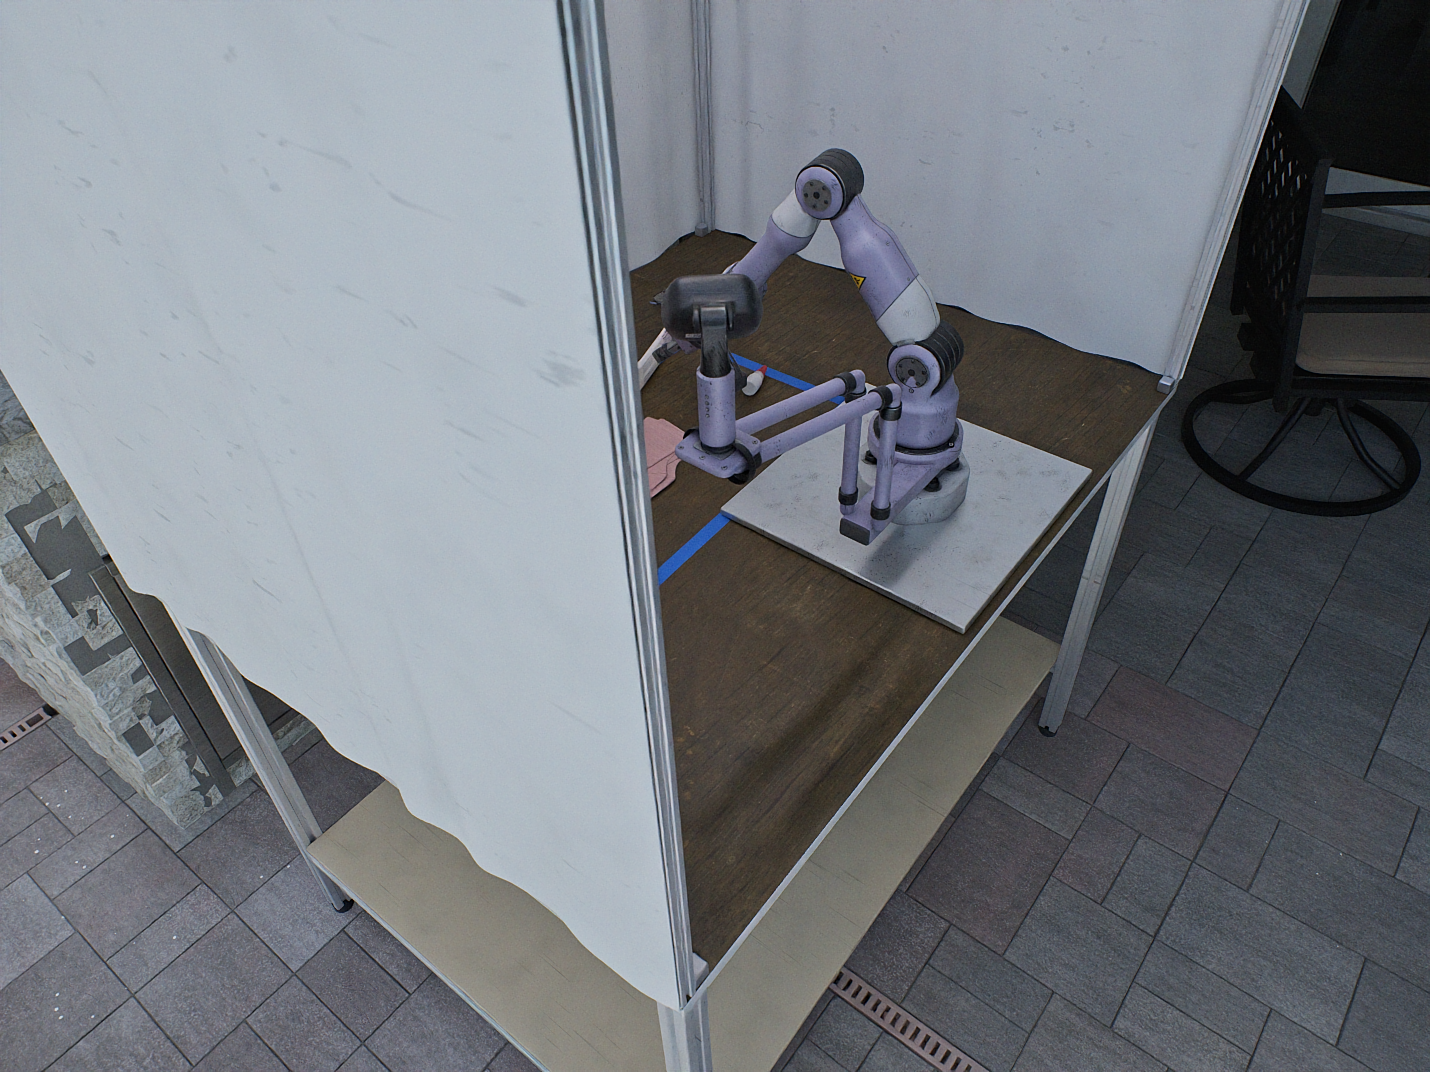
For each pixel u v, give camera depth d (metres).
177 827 2.051
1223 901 1.871
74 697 1.884
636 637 0.594
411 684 0.861
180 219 0.635
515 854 0.958
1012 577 1.291
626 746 0.669
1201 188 1.417
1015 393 1.576
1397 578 2.437
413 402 0.594
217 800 2.084
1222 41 1.313
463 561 0.672
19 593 1.602
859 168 1.179
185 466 0.927
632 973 0.914
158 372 0.817
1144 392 1.566
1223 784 2.046
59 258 0.824
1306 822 1.982
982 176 1.607
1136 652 2.296
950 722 1.891
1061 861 1.935
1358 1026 1.712
